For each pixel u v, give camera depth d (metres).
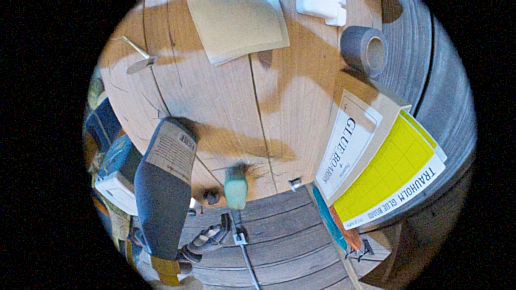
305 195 0.998
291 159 0.319
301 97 0.208
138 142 0.137
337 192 0.281
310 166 0.378
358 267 0.339
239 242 0.676
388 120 0.123
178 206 0.089
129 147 0.391
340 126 0.232
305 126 0.256
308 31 0.133
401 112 0.126
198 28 0.078
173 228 0.067
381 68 0.153
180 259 0.129
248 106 0.190
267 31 0.108
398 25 0.088
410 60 0.113
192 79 0.131
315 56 0.163
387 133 0.129
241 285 0.404
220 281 0.398
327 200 0.339
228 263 0.553
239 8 0.079
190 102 0.150
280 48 0.143
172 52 0.092
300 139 0.279
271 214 0.895
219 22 0.084
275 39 0.119
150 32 0.051
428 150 0.071
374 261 0.236
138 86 0.088
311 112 0.237
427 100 0.108
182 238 0.634
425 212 0.102
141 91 0.096
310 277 0.461
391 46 0.141
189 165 0.141
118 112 0.080
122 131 0.238
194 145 0.170
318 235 0.728
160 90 0.116
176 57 0.100
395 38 0.118
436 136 0.100
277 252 0.653
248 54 0.138
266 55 0.145
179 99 0.139
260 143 0.250
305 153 0.321
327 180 0.323
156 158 0.092
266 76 0.167
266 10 0.088
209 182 0.283
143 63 0.061
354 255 0.404
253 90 0.176
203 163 0.241
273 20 0.100
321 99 0.223
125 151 0.352
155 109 0.127
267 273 0.513
